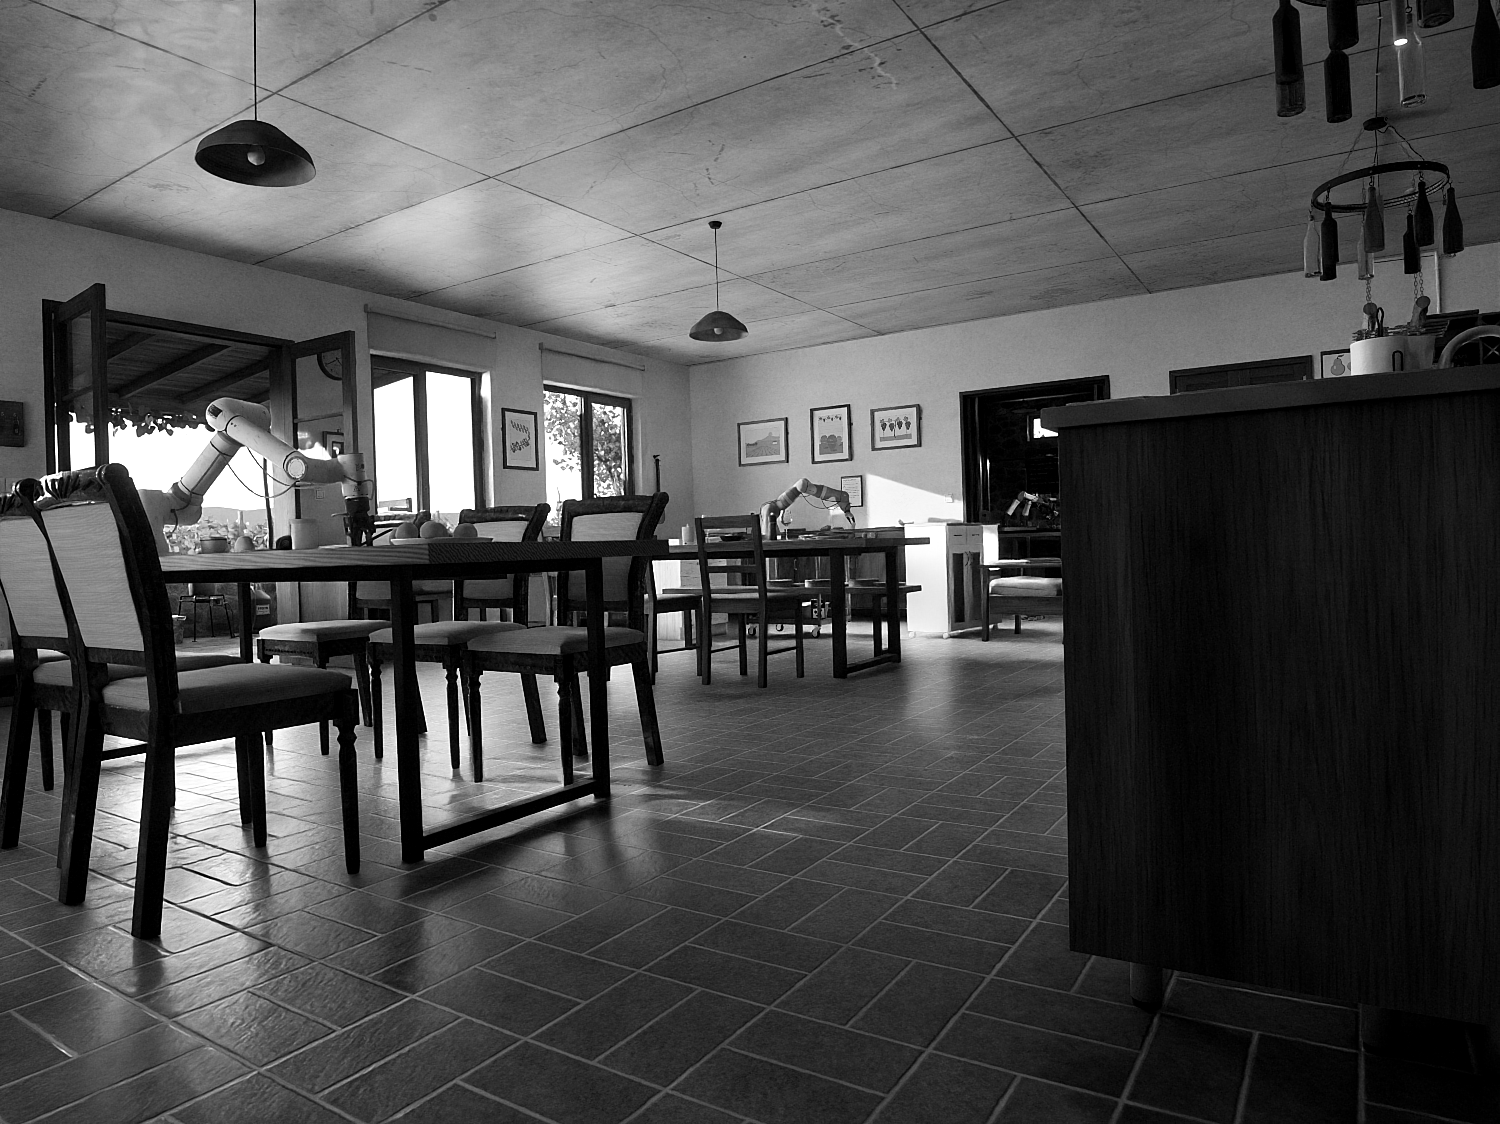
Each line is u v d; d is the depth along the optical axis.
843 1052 1.338
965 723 3.766
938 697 4.423
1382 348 2.103
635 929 1.808
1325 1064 1.244
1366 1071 1.221
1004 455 13.627
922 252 6.717
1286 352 7.471
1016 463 13.524
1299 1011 1.390
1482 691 1.130
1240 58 4.021
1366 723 1.199
